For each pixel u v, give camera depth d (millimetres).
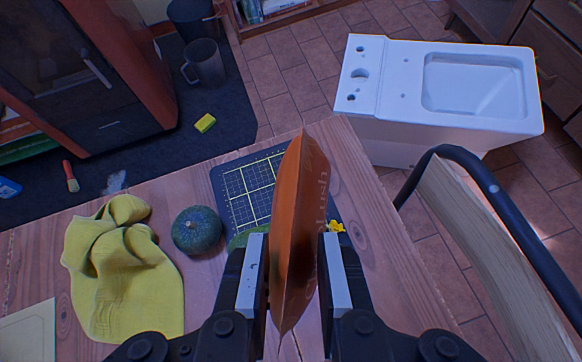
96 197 1432
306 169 116
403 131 1051
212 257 472
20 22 1171
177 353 78
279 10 1738
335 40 1712
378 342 75
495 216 1196
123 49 1120
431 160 477
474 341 1026
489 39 1329
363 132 1128
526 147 1307
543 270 337
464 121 944
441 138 1054
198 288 454
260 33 1796
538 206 1195
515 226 359
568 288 323
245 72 1682
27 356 435
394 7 1776
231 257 110
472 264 496
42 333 447
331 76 1603
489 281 465
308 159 117
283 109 1541
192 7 1743
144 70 1249
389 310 413
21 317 461
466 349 74
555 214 1175
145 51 1316
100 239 418
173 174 546
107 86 1143
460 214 469
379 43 1116
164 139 1536
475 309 1066
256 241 112
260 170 527
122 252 424
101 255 414
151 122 1421
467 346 75
